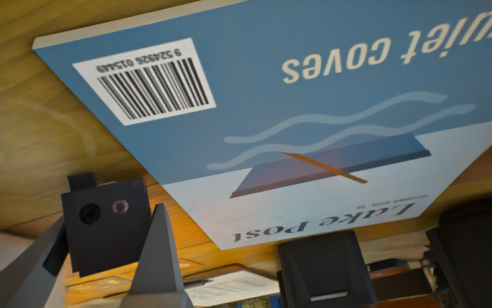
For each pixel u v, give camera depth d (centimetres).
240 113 13.8
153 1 9.7
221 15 9.7
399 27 11.0
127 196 16.7
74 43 9.9
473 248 29.4
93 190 16.4
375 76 13.0
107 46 10.1
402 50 12.0
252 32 10.4
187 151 15.9
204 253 35.4
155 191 20.7
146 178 19.0
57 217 22.1
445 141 18.7
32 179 17.5
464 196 29.8
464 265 29.6
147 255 14.2
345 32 10.9
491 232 28.8
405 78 13.4
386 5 10.2
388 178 22.3
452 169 22.4
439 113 16.0
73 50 10.1
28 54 10.8
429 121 16.5
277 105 13.7
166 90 12.1
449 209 32.7
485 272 28.5
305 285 33.1
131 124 13.5
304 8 9.9
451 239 30.8
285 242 35.7
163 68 11.1
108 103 12.3
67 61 10.4
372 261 53.5
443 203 30.9
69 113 13.4
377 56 12.0
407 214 30.4
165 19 9.6
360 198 25.1
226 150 16.3
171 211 23.9
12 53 10.7
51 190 18.8
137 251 16.4
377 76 13.0
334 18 10.3
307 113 14.5
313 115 14.7
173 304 11.9
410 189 24.7
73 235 15.8
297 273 33.8
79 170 17.3
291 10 9.9
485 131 18.2
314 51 11.4
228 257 38.5
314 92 13.3
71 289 40.9
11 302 13.5
